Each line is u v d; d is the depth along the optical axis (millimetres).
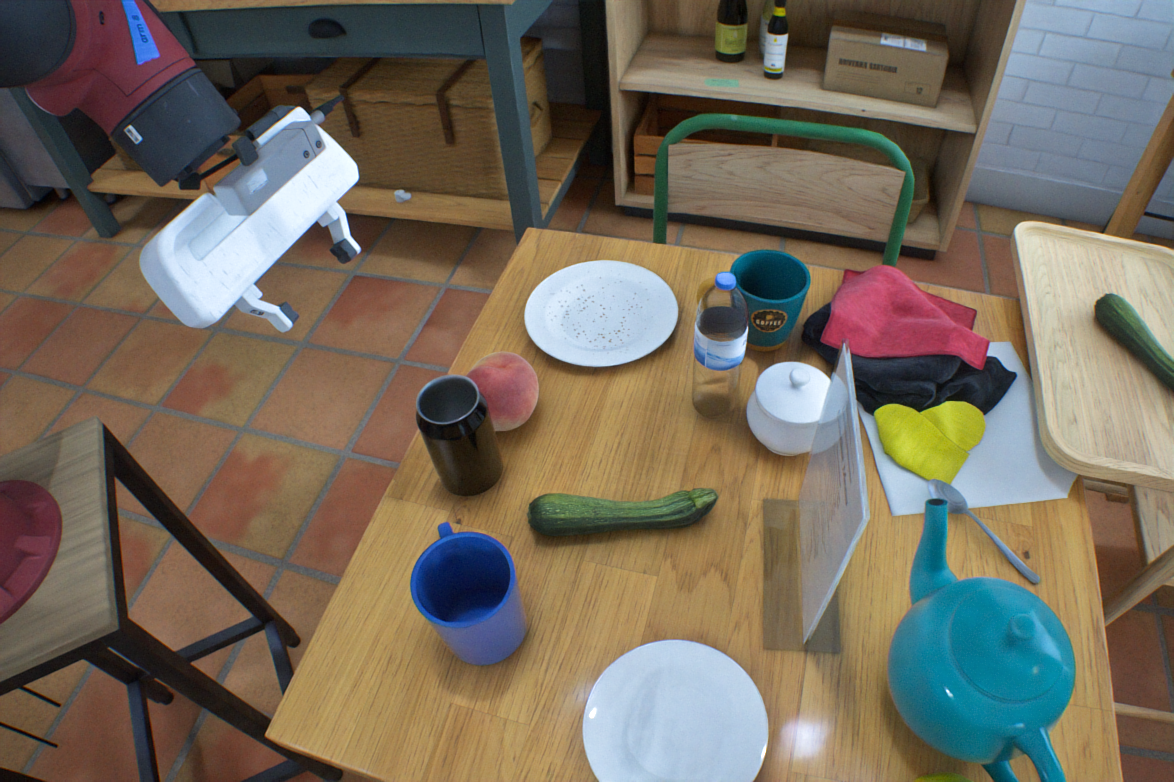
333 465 1649
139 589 1447
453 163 1888
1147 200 1536
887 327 788
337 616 627
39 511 728
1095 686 545
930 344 735
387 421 1729
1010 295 1927
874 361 754
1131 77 1774
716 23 1863
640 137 2005
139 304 2081
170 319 2027
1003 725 439
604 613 622
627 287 883
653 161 2055
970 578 515
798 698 563
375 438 1696
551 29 2177
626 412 768
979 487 680
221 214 504
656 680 573
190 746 1227
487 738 554
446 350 1877
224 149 2068
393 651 604
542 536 675
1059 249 858
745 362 807
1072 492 672
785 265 794
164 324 2011
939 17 1813
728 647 596
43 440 810
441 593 600
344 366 1857
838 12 1802
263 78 2183
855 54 1701
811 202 1055
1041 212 2170
